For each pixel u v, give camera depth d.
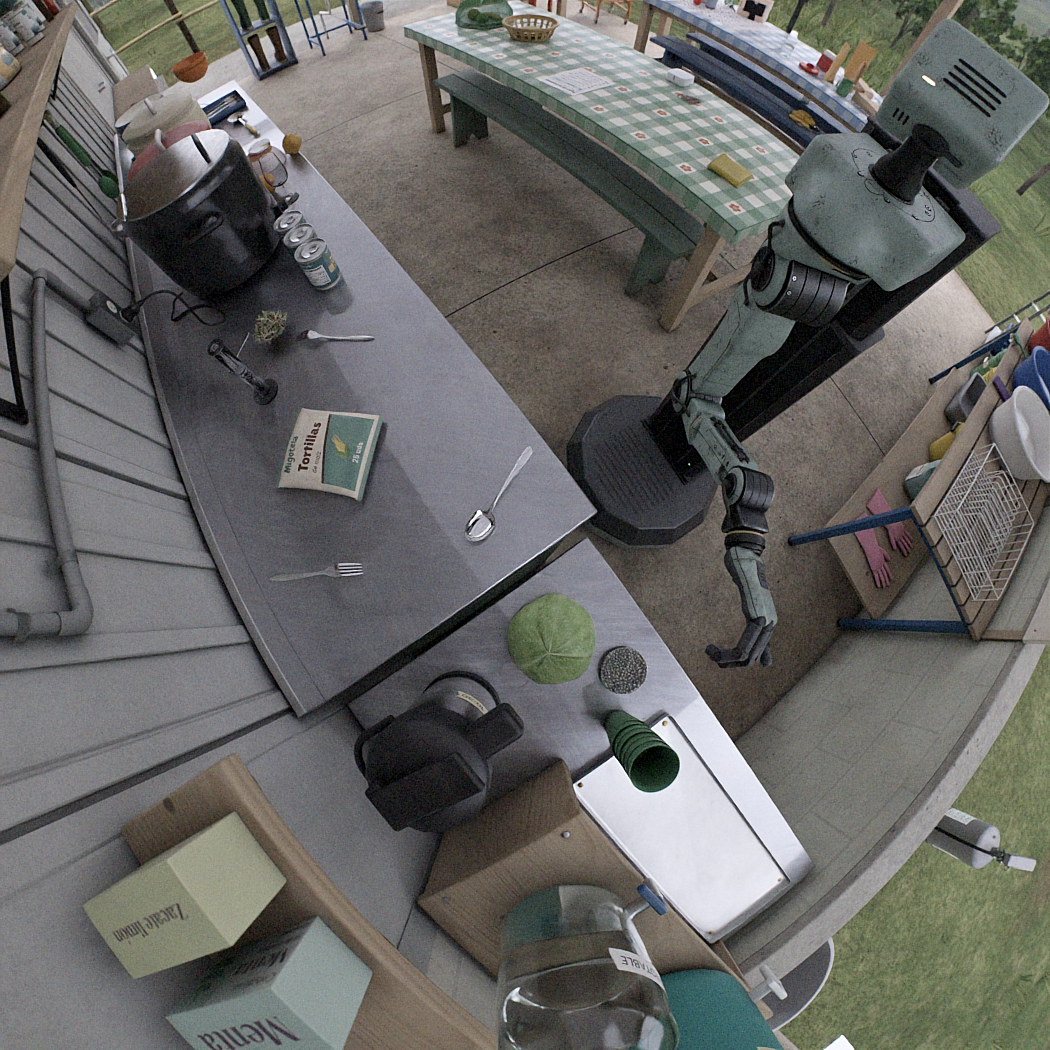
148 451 0.585
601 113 1.153
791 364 0.708
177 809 0.215
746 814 0.729
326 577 0.702
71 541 0.309
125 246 0.777
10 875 0.112
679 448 1.323
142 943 0.131
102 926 0.129
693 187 1.081
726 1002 0.361
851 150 0.293
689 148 1.128
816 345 0.624
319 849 0.423
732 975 0.446
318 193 0.868
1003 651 0.756
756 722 1.517
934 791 0.637
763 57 1.434
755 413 0.894
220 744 0.410
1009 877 1.312
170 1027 0.126
